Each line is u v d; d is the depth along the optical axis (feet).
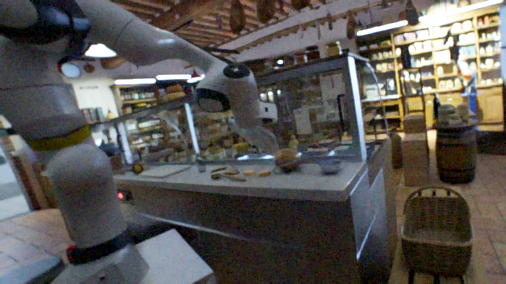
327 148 4.518
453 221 3.277
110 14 1.633
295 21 17.222
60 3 1.477
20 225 11.754
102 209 1.765
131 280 1.866
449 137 7.937
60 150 1.676
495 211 6.068
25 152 13.649
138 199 4.719
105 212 1.787
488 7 14.552
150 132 20.466
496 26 15.262
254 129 2.486
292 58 22.737
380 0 14.334
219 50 17.551
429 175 9.464
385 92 19.946
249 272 3.387
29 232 10.500
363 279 2.745
